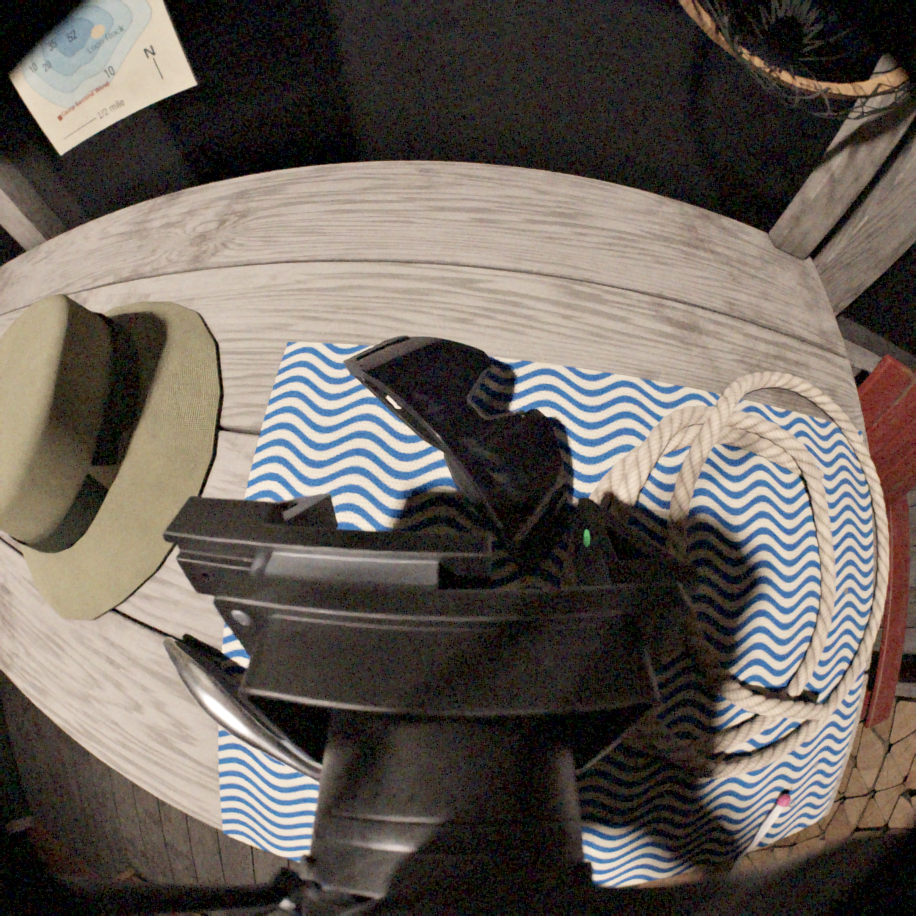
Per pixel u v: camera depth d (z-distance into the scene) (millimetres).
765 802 143
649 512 205
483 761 54
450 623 73
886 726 415
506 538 177
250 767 164
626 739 161
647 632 77
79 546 171
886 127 93
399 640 71
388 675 65
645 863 139
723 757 160
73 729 157
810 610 183
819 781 140
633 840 147
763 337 241
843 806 398
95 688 171
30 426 122
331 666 66
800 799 138
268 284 255
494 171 288
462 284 250
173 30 98
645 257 259
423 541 89
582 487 210
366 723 63
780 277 261
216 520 92
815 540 196
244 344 240
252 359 237
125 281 274
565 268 254
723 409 197
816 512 192
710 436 195
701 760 144
